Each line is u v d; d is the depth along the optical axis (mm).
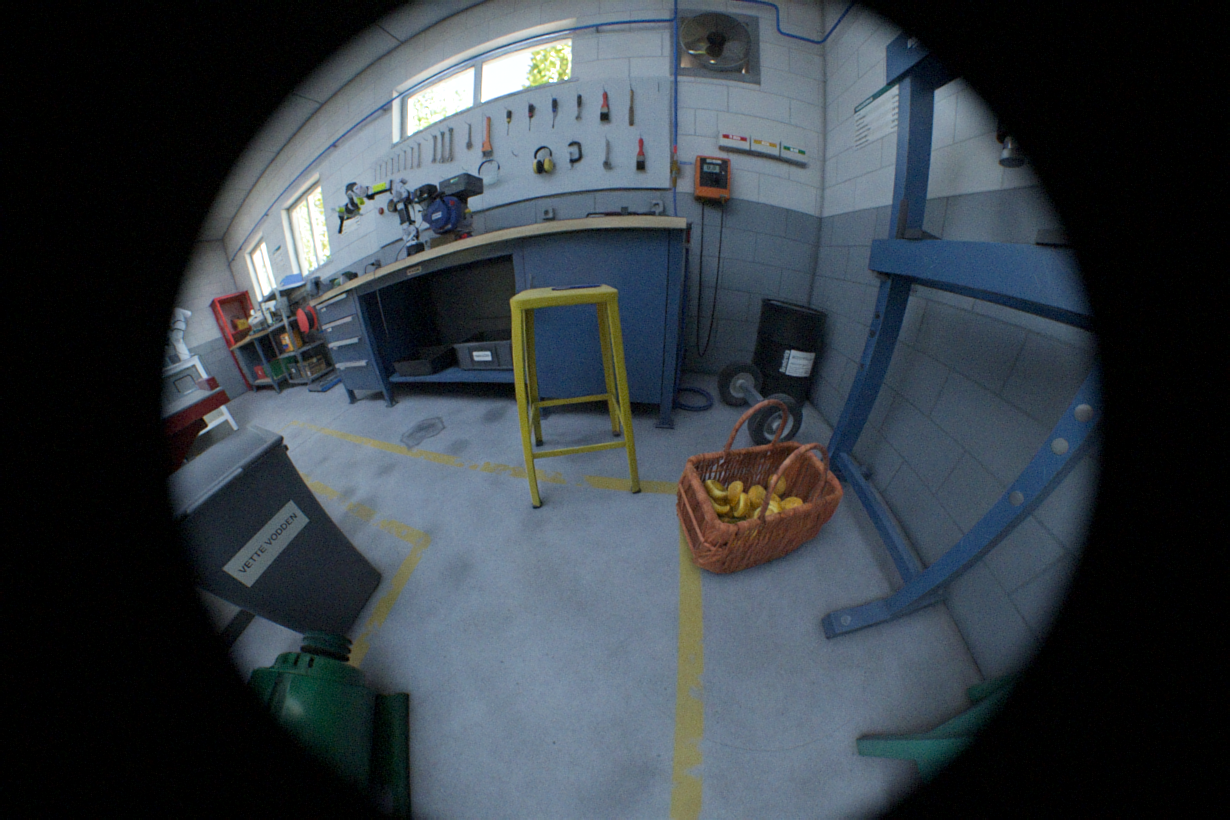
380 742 159
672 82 810
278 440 254
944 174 325
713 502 714
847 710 263
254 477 200
